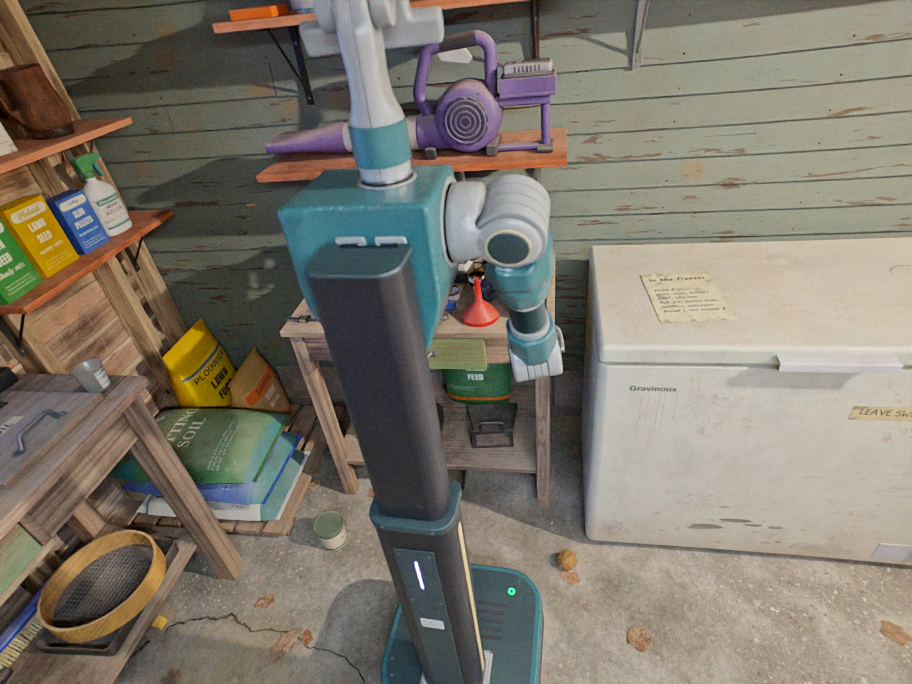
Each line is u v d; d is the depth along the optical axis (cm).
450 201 68.6
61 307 182.5
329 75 160.3
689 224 172.0
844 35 136.6
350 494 207.3
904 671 142.3
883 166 153.6
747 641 150.7
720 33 140.1
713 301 137.9
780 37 138.6
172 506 158.1
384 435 74.5
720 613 157.5
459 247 70.0
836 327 124.5
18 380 140.4
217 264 209.1
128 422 136.0
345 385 70.0
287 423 236.6
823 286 138.8
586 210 173.9
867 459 137.3
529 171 169.5
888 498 144.6
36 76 148.3
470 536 186.9
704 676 144.7
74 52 168.0
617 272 155.2
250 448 182.2
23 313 140.7
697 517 161.2
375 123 63.3
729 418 135.7
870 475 140.5
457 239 69.2
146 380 136.9
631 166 163.9
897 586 159.5
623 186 167.3
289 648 161.3
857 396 125.9
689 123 153.5
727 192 164.3
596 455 151.8
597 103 154.7
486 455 191.5
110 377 137.6
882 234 165.6
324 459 223.7
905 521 148.9
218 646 164.3
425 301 70.0
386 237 65.0
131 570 158.2
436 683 122.8
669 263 156.5
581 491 197.6
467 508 196.6
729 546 167.4
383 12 57.2
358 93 61.4
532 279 74.1
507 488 202.2
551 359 95.3
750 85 145.7
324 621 167.3
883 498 144.9
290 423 237.8
